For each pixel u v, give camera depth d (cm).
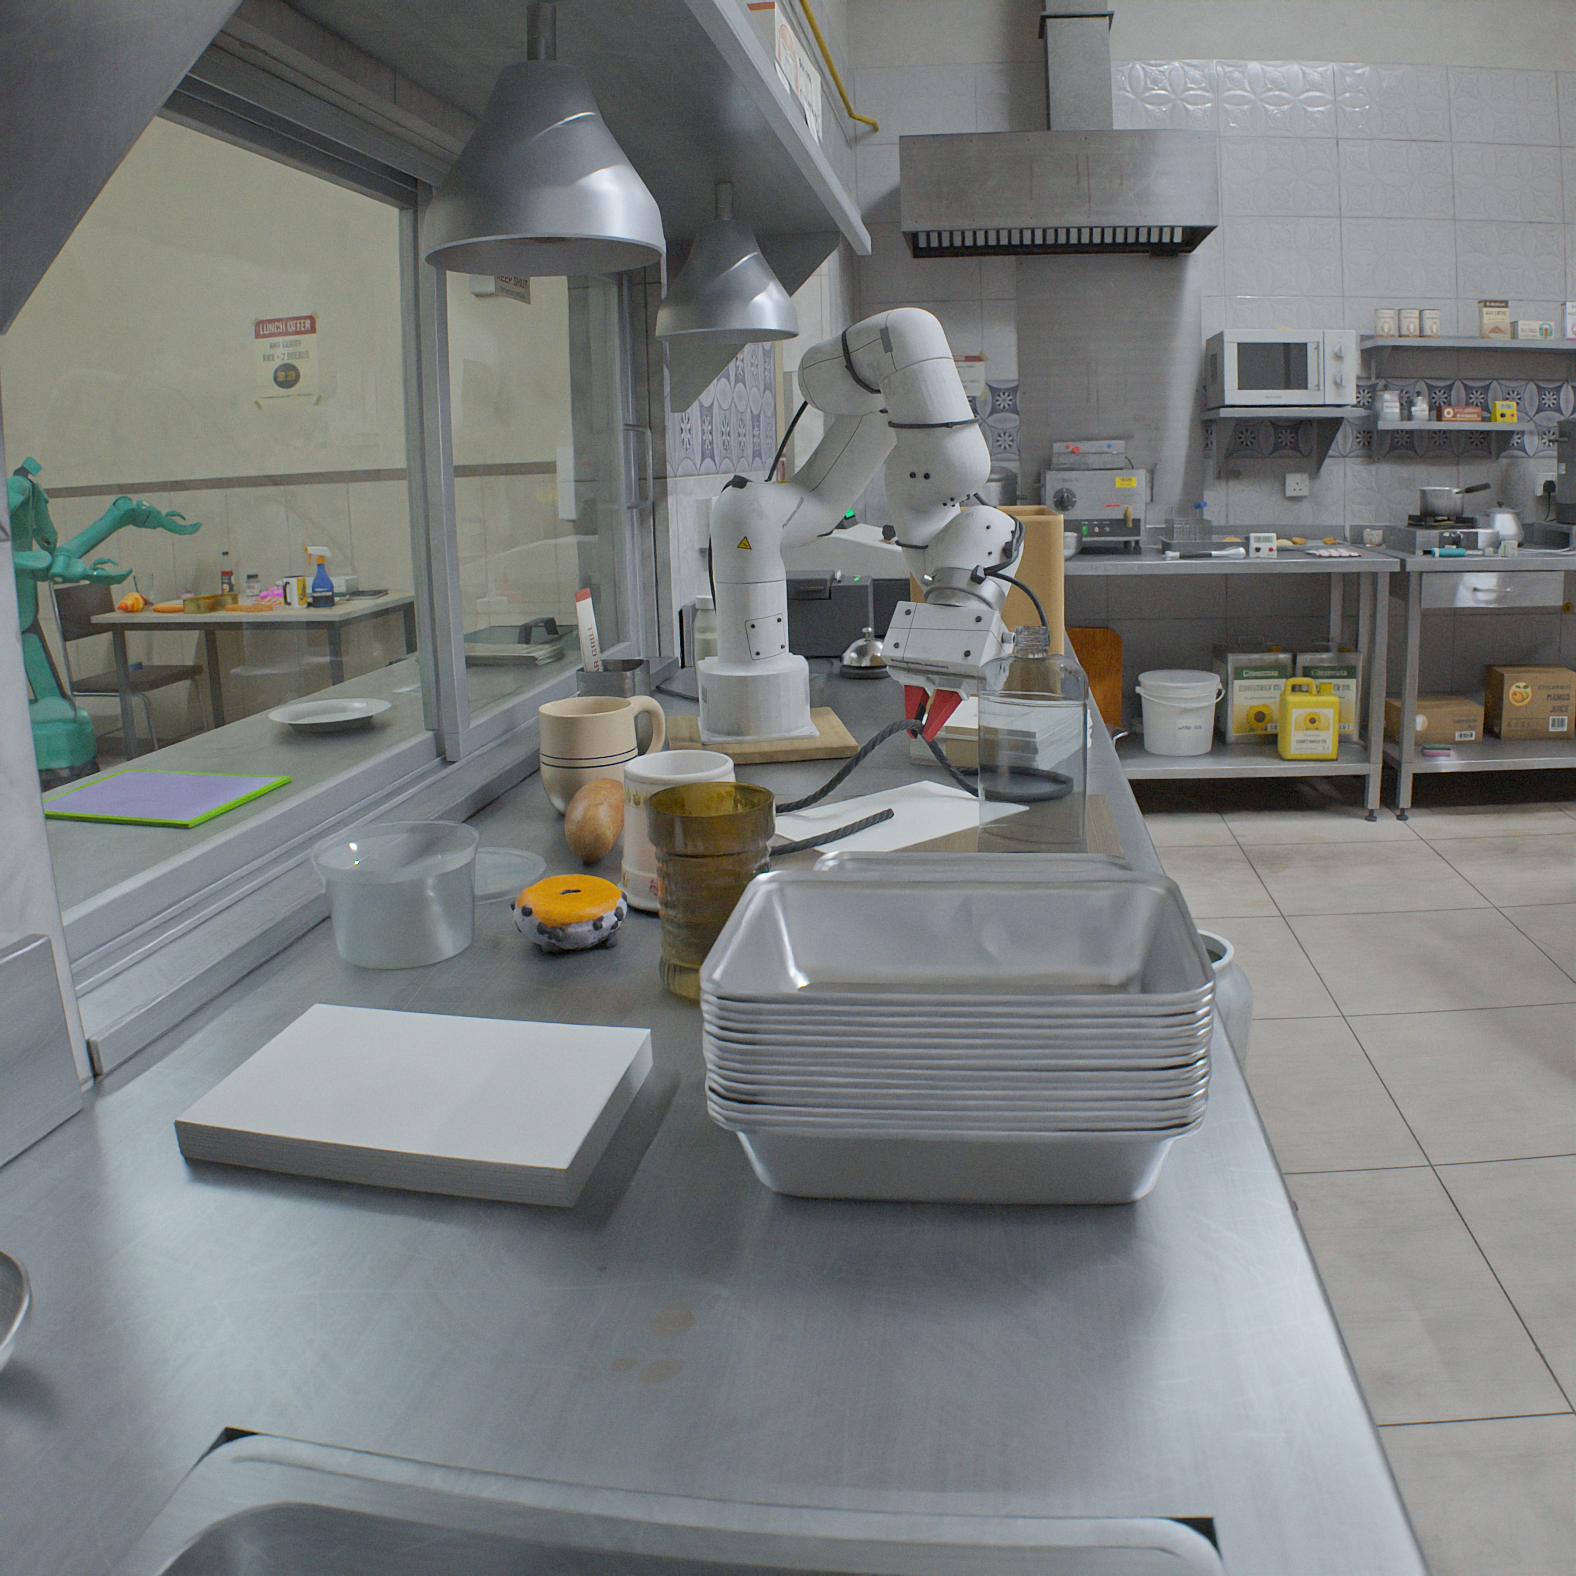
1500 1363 138.0
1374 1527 30.3
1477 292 416.9
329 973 73.8
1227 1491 32.4
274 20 76.0
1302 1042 235.8
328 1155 50.3
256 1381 37.2
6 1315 37.7
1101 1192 48.0
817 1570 30.0
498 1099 54.9
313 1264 44.2
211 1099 53.3
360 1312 41.5
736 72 87.0
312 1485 32.4
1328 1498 31.6
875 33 427.7
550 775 108.3
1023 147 374.2
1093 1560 29.9
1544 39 401.1
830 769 125.0
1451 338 400.2
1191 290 427.7
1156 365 432.6
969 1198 48.7
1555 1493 116.1
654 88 103.2
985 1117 46.3
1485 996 248.3
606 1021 67.9
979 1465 34.3
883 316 118.0
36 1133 51.3
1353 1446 33.6
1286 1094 215.7
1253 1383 37.1
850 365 119.7
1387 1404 133.7
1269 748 404.1
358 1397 36.8
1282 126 416.9
